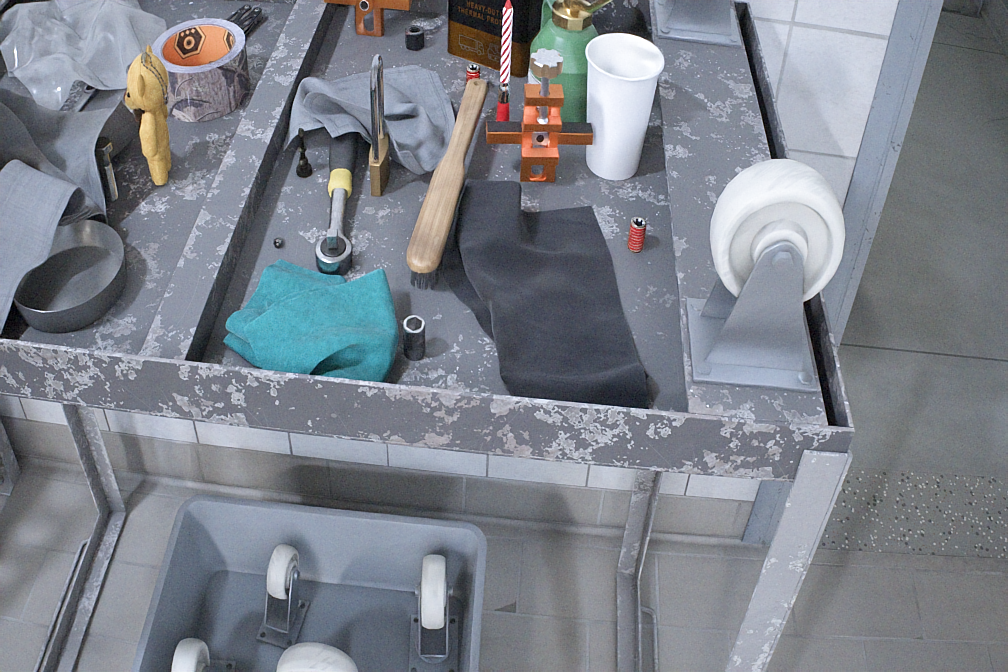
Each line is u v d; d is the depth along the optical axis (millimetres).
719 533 1896
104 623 1695
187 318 754
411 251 815
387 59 1095
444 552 1527
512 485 1848
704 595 1823
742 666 872
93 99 1016
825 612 1805
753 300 678
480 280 812
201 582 1542
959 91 3217
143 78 845
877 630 1780
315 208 905
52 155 924
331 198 894
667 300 846
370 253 866
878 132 1330
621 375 756
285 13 1160
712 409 691
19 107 911
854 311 2397
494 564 1848
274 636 1492
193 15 1151
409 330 762
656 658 1717
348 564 1555
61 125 957
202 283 782
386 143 925
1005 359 2310
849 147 1354
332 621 1525
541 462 1802
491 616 1771
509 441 712
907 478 2038
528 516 1901
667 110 956
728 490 1816
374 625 1526
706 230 830
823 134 1345
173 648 1416
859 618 1797
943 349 2322
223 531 1531
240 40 1006
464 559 1531
